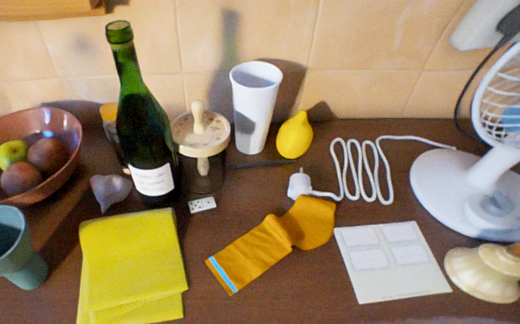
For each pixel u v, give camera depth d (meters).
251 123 0.552
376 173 0.573
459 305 0.416
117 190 0.509
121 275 0.450
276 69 0.531
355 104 0.674
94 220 0.481
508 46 0.581
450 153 0.586
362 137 0.648
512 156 0.456
